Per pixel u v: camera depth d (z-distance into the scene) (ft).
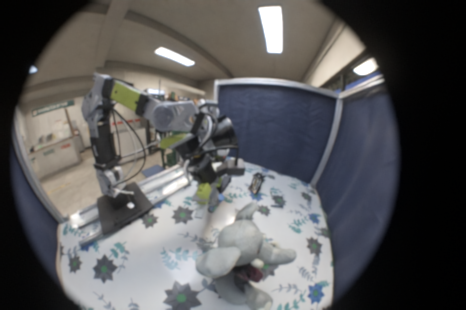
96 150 0.628
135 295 0.269
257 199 1.459
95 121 0.543
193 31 3.334
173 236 0.894
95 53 2.598
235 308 0.261
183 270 0.580
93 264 0.329
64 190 3.009
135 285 0.350
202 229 1.009
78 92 6.398
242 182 1.881
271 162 2.274
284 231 0.888
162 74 8.992
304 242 0.671
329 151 1.236
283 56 4.081
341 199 0.678
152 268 0.542
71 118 6.831
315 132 1.438
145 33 2.507
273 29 2.085
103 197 1.063
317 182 1.543
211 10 1.771
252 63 6.475
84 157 7.616
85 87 6.667
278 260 0.319
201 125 0.567
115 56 4.029
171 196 1.456
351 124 0.630
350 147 0.667
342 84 1.267
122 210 0.946
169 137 0.697
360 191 0.366
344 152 0.812
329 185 1.076
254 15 1.655
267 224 1.028
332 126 1.115
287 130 1.840
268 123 2.076
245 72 8.692
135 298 0.245
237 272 0.373
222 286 0.349
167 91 10.483
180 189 1.599
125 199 1.020
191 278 0.519
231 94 2.366
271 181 1.911
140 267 0.517
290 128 1.788
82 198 3.219
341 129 0.922
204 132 0.604
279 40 2.693
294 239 0.752
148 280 0.430
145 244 0.744
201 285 0.466
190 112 0.535
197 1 1.254
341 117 0.894
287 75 6.518
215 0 1.184
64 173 4.334
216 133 0.629
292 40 2.296
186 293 0.390
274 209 1.241
